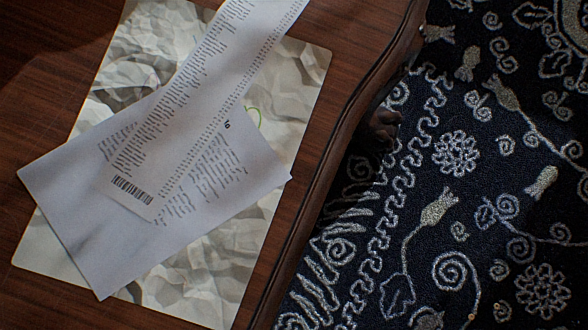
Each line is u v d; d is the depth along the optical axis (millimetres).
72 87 699
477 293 1445
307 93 706
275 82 707
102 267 666
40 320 656
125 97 699
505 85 1534
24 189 679
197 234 675
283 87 706
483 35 1554
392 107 1515
